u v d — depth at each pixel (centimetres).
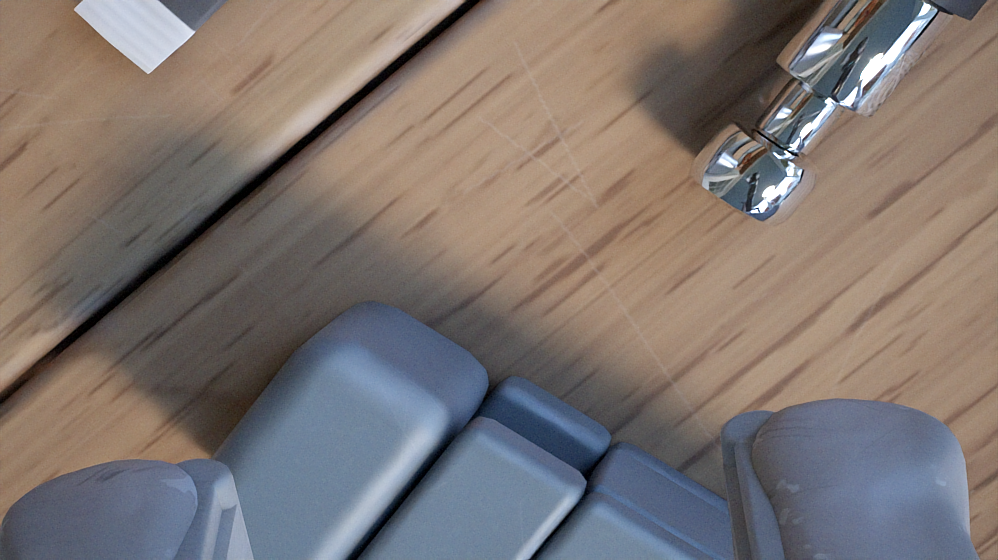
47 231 33.6
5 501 34.3
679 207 32.5
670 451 33.0
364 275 33.1
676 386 32.9
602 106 32.4
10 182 33.6
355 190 33.0
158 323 33.6
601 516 30.0
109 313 33.9
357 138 32.9
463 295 33.0
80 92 33.2
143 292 33.7
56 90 33.3
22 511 16.5
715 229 32.5
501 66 32.5
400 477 30.3
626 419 33.0
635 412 33.0
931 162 32.0
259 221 33.2
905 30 30.4
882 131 32.0
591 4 32.2
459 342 33.1
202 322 33.5
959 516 15.8
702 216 32.5
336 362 30.2
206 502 16.5
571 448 32.3
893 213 32.1
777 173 30.8
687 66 32.2
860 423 16.3
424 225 32.9
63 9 33.1
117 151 33.3
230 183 33.2
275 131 33.0
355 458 30.2
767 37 32.0
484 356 33.1
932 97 31.8
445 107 32.6
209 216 33.6
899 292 32.3
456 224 32.9
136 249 33.5
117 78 33.1
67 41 33.1
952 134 31.9
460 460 30.1
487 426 30.2
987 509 32.6
